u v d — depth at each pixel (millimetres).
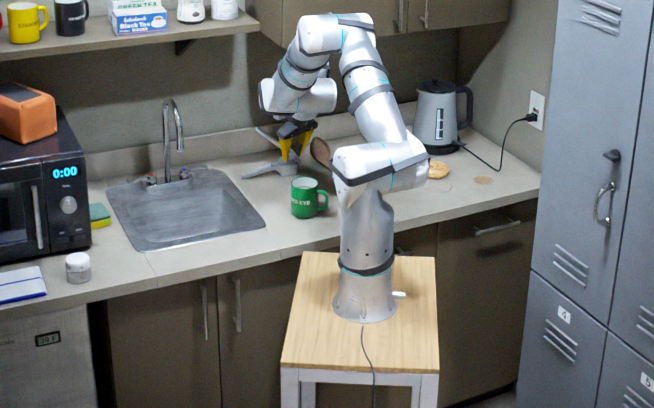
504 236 2942
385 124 2133
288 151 2838
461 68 3361
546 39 2909
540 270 2302
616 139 2003
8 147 2320
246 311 2517
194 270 2348
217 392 2547
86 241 2379
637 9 1902
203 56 2862
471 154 3116
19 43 2371
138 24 2499
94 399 2367
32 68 2596
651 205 1929
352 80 2204
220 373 2535
